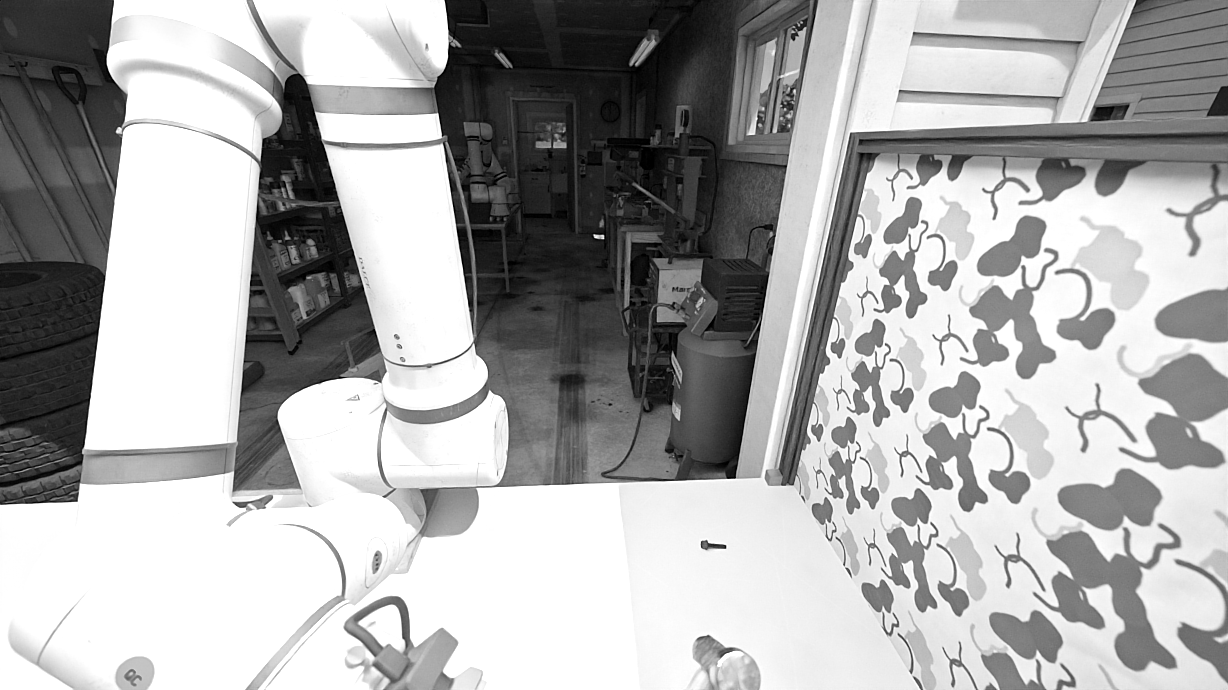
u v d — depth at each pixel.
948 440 0.584
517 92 7.009
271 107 0.468
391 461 0.712
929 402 0.616
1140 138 0.361
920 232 0.629
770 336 1.295
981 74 0.958
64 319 1.703
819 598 0.765
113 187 2.515
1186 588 0.354
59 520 0.876
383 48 0.459
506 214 4.729
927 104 0.977
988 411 0.526
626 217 3.449
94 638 0.247
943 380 0.591
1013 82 0.970
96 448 0.371
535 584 0.775
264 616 0.275
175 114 0.409
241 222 0.445
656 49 5.302
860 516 0.774
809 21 1.858
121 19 0.401
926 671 0.627
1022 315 0.484
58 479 1.766
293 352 3.268
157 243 0.394
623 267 5.175
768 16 2.251
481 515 0.915
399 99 0.487
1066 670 0.443
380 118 0.485
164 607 0.259
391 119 0.490
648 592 0.767
